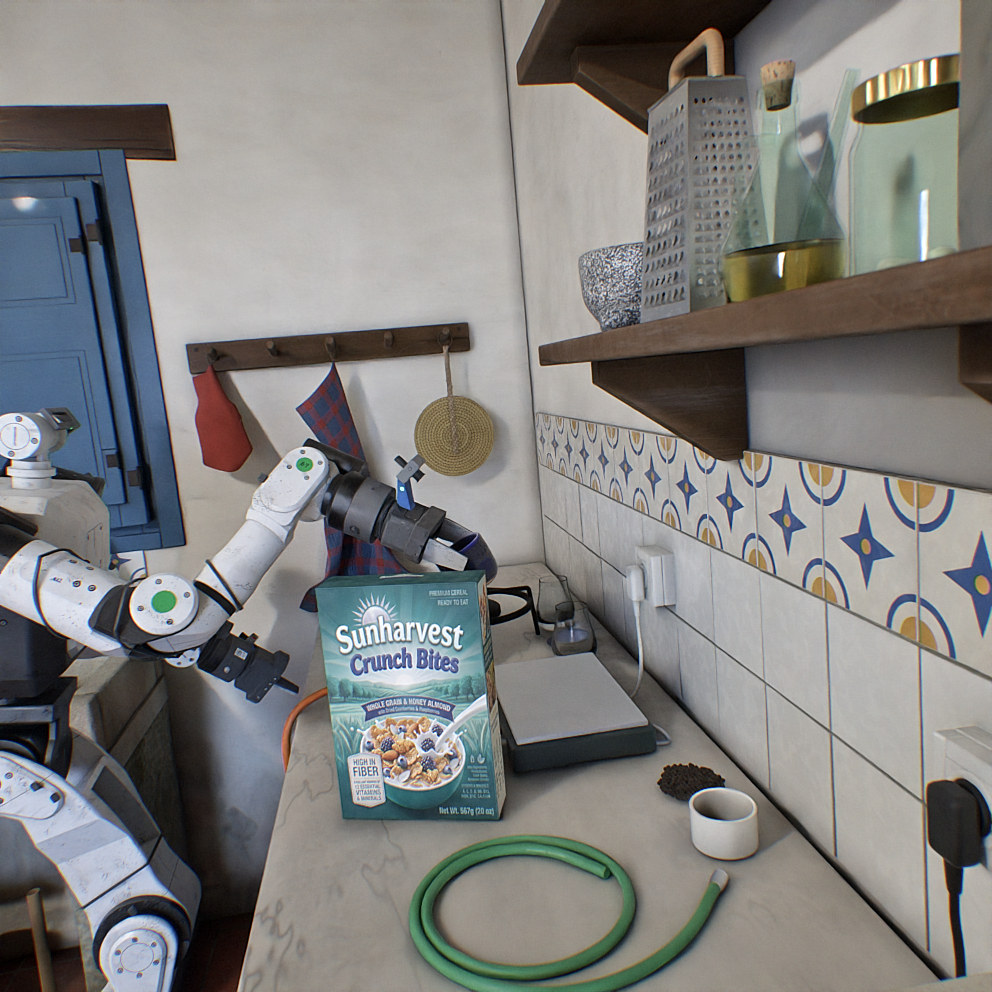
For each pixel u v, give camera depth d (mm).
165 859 1368
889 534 701
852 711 791
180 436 2095
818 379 798
